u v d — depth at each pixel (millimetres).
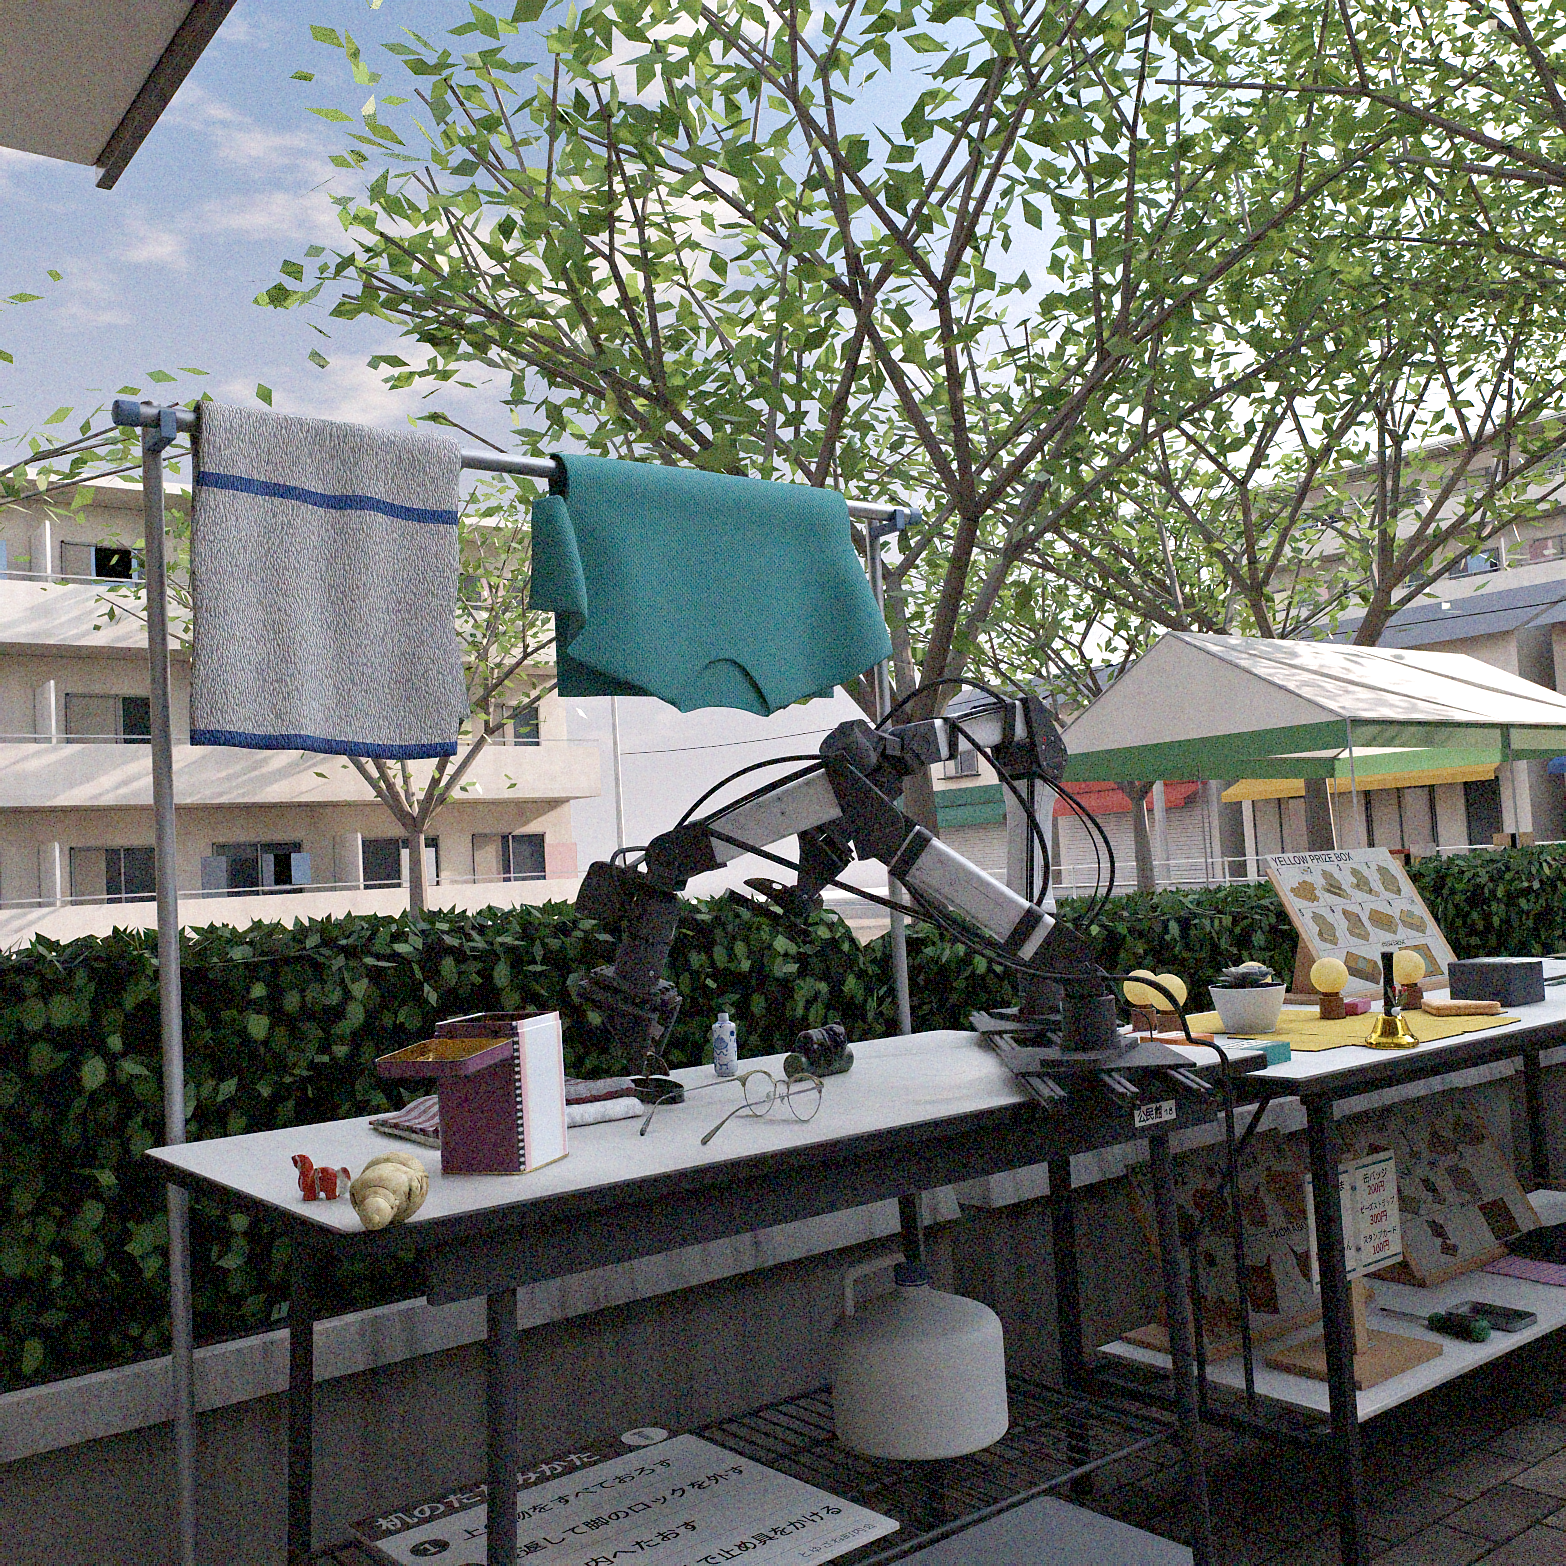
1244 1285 1712
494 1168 1383
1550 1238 2839
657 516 2071
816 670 2227
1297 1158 2695
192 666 1684
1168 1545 2016
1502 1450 2454
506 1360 1291
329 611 1794
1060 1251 2404
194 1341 1878
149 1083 1851
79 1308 1802
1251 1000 2378
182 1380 1671
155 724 1715
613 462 2050
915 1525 2303
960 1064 1948
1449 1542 2145
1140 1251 2866
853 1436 1827
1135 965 2977
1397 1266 2734
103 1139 1830
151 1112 1866
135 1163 1858
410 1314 1983
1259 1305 2441
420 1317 1990
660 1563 1546
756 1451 2300
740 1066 2059
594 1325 2151
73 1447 1733
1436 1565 2081
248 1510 1844
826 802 1780
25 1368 1761
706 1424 1954
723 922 2443
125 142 3664
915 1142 1527
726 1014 1973
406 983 2095
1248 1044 2087
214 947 1947
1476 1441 2496
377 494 1832
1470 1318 2358
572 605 1936
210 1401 1815
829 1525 1612
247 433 1742
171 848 1711
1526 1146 3802
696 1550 1571
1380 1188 2332
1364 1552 2007
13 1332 1754
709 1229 1403
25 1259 1776
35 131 3684
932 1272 2545
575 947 2262
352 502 1814
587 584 2014
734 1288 2301
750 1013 2437
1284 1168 2661
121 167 3785
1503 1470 2377
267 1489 1859
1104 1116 1744
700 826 1791
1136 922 3064
